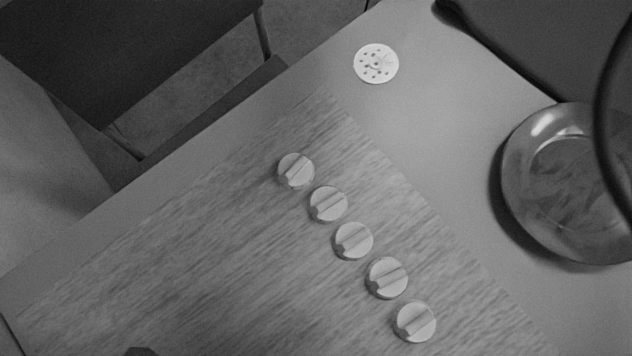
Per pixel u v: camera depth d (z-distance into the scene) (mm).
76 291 412
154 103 1255
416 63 447
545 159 412
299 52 1267
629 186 402
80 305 409
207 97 1250
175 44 582
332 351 388
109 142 1235
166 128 1235
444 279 397
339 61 452
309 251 409
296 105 443
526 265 396
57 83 499
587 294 388
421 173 421
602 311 384
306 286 402
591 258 379
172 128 1234
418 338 378
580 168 409
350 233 402
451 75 442
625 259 376
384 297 392
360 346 388
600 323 382
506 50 438
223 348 394
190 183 431
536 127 411
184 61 621
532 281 393
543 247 399
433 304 392
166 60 594
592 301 386
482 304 390
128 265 415
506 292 391
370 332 390
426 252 403
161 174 435
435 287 396
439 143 427
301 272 405
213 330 398
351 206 417
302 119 439
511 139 406
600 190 403
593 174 407
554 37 438
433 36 453
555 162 411
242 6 616
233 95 754
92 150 1232
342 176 424
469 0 437
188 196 428
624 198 148
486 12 446
